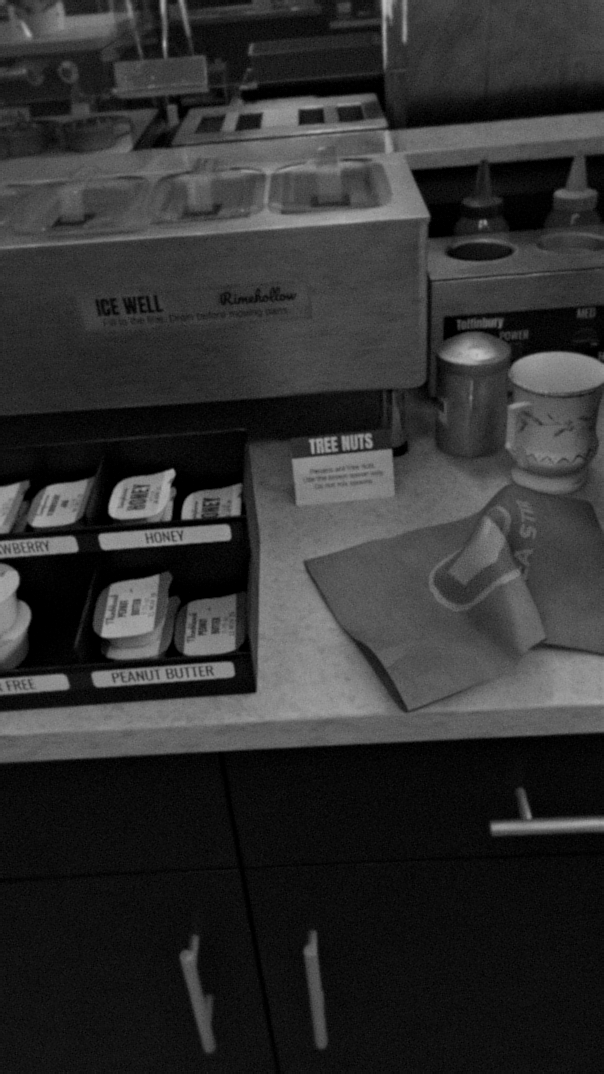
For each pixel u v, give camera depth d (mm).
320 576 705
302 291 754
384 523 772
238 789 670
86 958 799
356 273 746
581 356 779
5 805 680
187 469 720
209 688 608
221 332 775
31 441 950
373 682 613
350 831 698
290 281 749
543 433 754
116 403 814
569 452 759
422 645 621
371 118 1262
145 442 705
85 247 734
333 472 800
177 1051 893
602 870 725
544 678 604
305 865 725
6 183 985
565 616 641
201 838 703
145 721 599
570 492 790
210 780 664
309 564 723
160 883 736
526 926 770
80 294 757
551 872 727
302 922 768
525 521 688
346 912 759
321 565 717
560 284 878
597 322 899
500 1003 841
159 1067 911
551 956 796
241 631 632
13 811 684
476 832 698
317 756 649
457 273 885
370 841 705
